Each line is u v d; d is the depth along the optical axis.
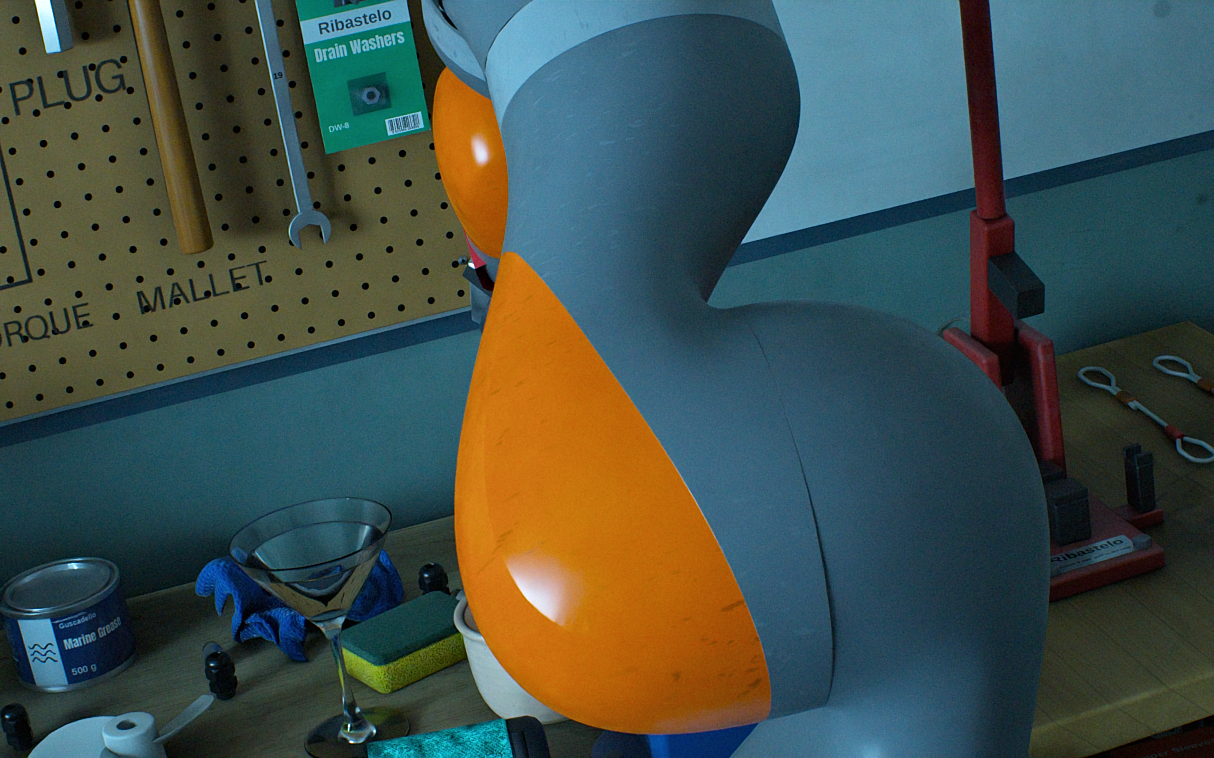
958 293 2.190
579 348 0.988
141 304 1.968
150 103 1.888
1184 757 2.056
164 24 1.874
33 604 1.895
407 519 2.109
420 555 2.033
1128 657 1.668
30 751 1.801
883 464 0.955
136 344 1.977
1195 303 2.261
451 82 1.508
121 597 1.915
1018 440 1.000
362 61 1.920
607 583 0.952
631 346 0.983
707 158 1.041
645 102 1.041
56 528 2.026
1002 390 2.044
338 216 1.993
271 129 1.957
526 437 0.981
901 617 0.967
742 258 2.124
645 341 0.983
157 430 2.026
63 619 1.871
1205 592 1.737
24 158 1.909
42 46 1.888
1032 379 1.866
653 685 0.964
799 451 0.951
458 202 1.529
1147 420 2.044
